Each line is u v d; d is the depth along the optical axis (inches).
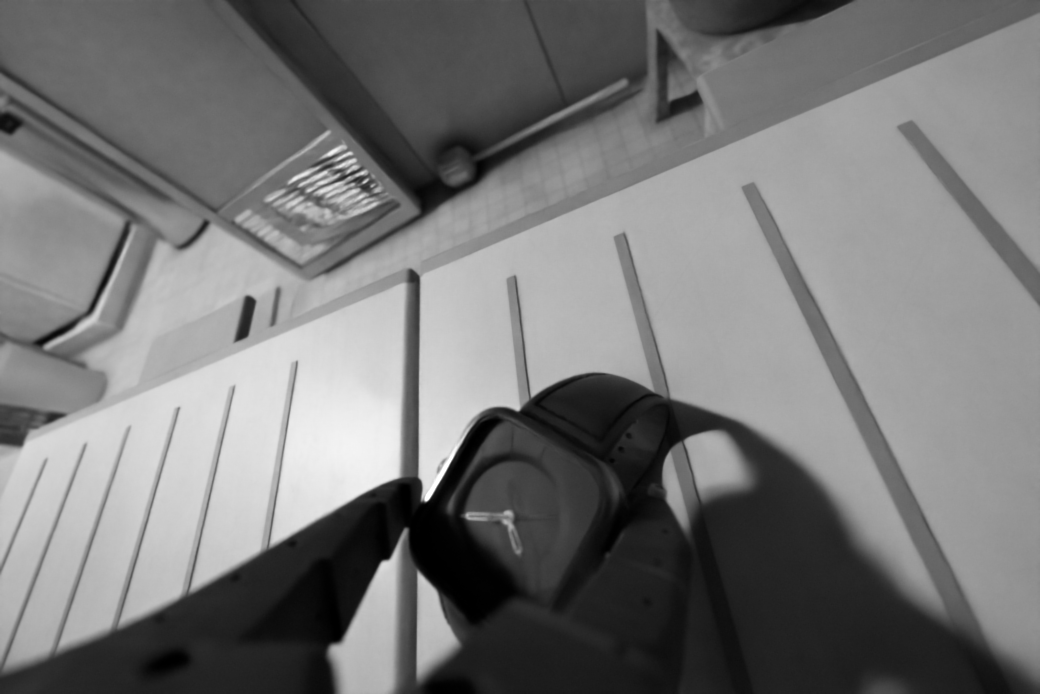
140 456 10.04
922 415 4.33
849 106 5.96
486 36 36.12
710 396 5.25
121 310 67.93
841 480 4.40
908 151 5.39
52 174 56.11
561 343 6.43
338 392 8.05
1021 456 3.92
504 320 7.05
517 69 38.68
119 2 27.60
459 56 37.23
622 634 2.18
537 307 6.88
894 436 4.35
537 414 3.96
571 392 4.08
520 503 3.67
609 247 6.74
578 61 38.67
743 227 5.92
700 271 5.94
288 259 47.01
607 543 3.31
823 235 5.43
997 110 5.14
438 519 3.88
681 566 2.79
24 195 62.38
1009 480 3.89
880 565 4.03
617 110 39.99
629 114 39.14
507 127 43.39
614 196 7.10
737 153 6.43
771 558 4.39
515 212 40.42
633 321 6.07
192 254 67.21
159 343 11.96
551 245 7.26
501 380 6.62
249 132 35.66
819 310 5.11
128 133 33.67
